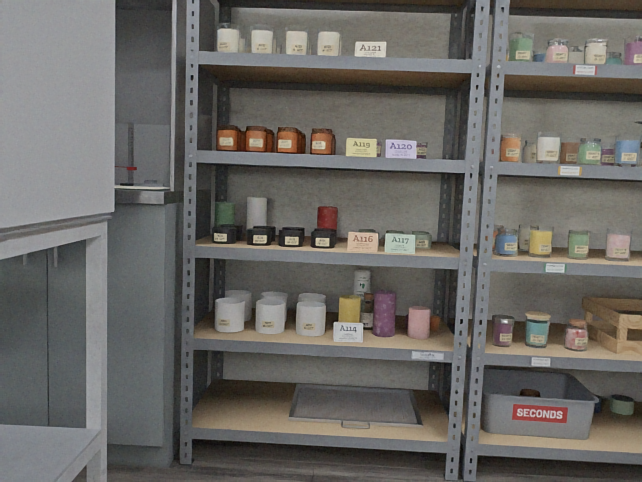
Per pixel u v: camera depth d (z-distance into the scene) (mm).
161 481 1850
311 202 2362
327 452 2091
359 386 2396
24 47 1147
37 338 1842
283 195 2364
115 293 1816
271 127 2338
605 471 2033
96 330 1639
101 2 1506
